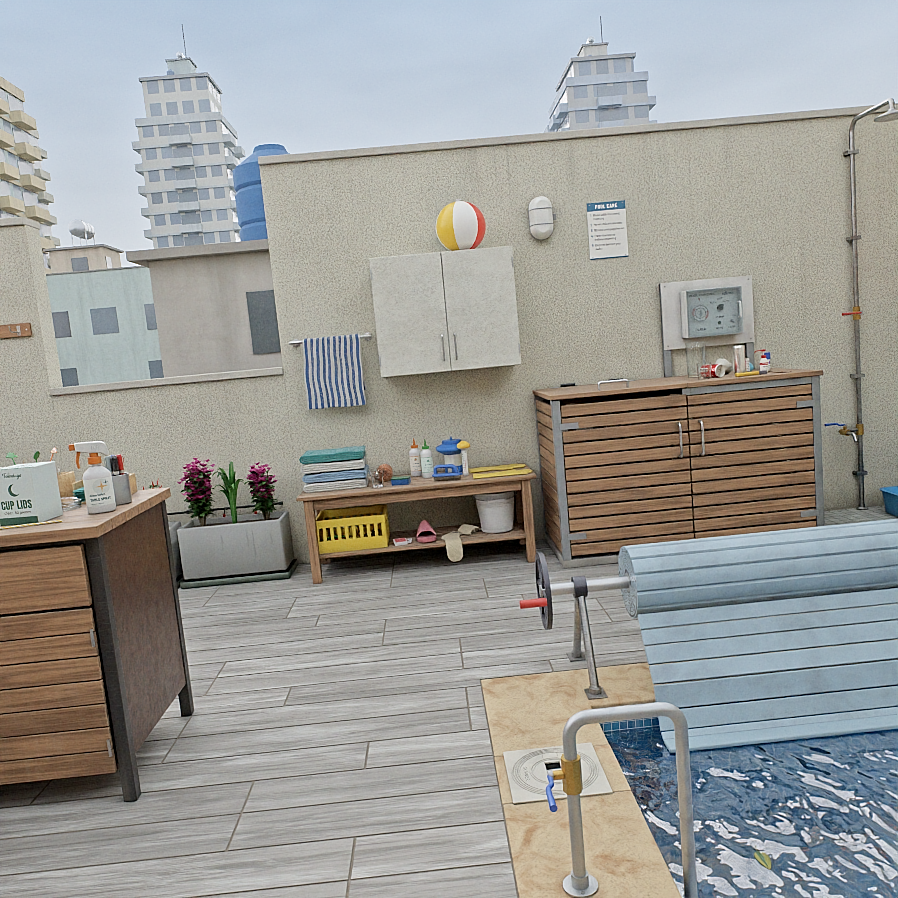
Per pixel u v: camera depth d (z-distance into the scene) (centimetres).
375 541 397.0
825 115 416.5
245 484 429.4
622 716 152.7
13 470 203.3
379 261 389.2
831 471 442.1
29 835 194.4
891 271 429.9
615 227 420.6
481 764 208.1
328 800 197.7
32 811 205.3
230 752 227.3
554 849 170.5
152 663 226.2
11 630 197.2
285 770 214.3
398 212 415.4
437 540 402.2
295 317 419.7
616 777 196.1
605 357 429.1
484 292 393.2
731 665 236.7
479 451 432.5
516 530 408.1
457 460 414.9
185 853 181.2
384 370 395.8
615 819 179.1
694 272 425.6
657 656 238.9
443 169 413.7
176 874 173.8
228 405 423.9
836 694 233.8
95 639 198.6
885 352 435.2
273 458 428.3
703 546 249.5
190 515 430.2
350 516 422.7
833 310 431.2
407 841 178.1
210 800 202.8
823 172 422.0
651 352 429.8
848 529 252.0
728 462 376.8
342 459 396.4
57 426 421.5
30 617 197.0
